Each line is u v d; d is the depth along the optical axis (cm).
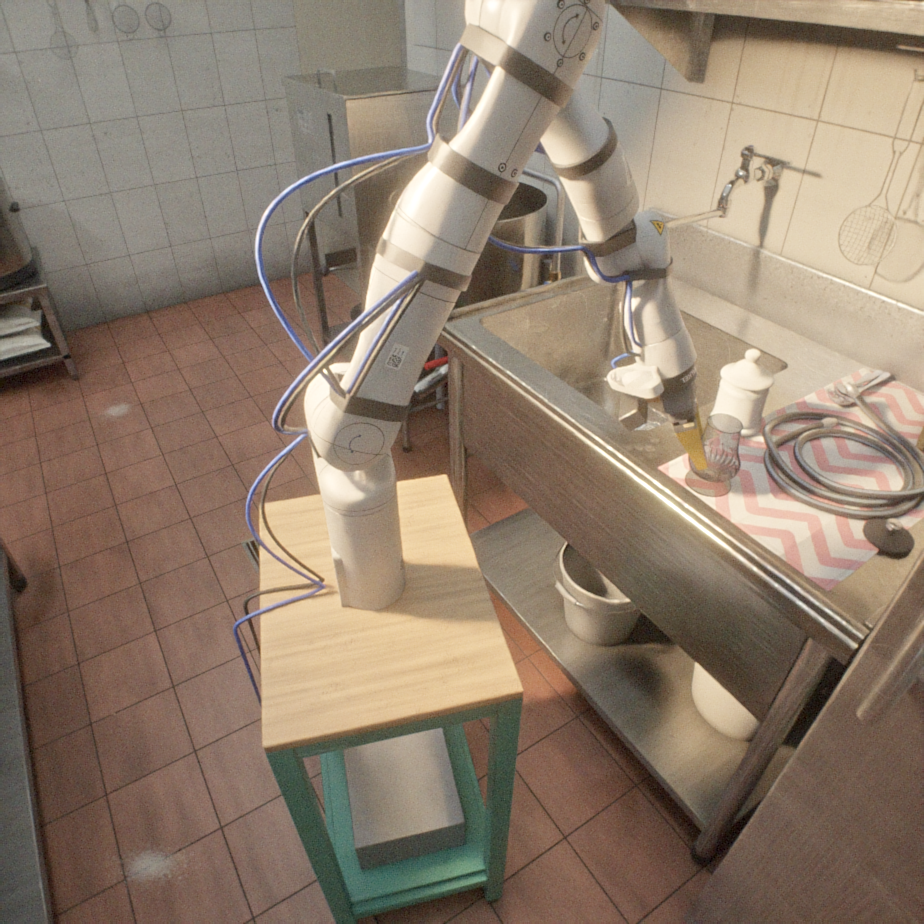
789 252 132.6
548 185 188.8
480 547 178.9
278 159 326.2
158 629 174.3
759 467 100.6
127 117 281.3
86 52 260.7
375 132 181.7
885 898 67.2
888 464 101.0
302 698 76.7
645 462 101.9
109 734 150.2
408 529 99.2
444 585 90.4
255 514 210.2
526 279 176.1
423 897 112.5
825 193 122.0
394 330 62.7
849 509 90.7
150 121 287.0
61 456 235.0
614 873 126.8
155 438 243.4
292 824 134.7
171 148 297.4
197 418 253.6
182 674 163.4
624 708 140.4
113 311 321.4
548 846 131.1
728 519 91.6
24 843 114.9
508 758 87.1
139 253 314.0
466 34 54.0
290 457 233.7
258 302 337.0
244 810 136.8
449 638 83.4
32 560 194.2
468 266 61.7
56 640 171.2
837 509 90.9
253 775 142.9
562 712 155.0
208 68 288.2
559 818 135.5
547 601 164.0
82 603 181.2
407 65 229.8
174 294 333.6
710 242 146.5
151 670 164.2
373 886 112.3
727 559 88.0
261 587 90.2
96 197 291.2
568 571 156.9
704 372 145.4
